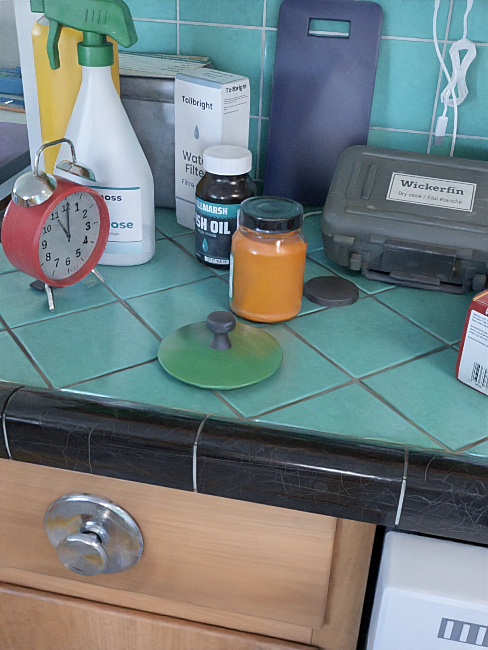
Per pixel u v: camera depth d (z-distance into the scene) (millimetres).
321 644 684
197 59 965
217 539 633
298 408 610
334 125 955
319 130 960
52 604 720
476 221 758
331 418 600
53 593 725
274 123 969
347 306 759
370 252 790
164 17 979
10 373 638
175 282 790
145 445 573
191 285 785
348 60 933
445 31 919
